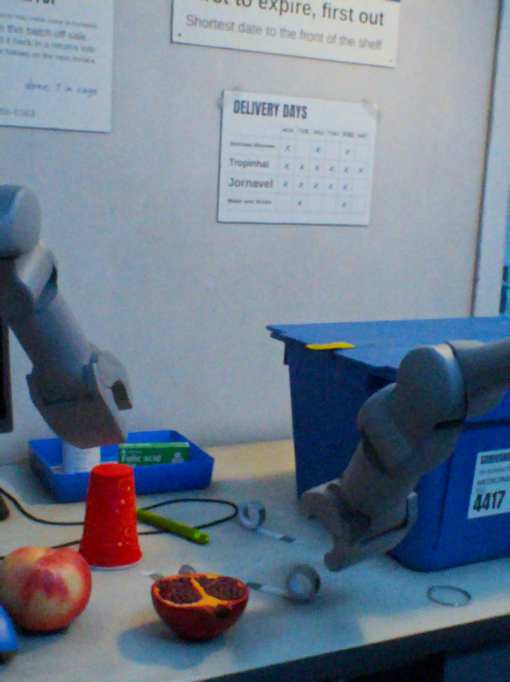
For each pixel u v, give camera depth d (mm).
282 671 950
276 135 1622
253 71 1585
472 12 1766
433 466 876
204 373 1642
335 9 1631
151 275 1566
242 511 1297
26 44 1408
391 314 1802
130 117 1503
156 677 906
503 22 1787
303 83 1632
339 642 993
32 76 1420
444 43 1749
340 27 1642
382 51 1688
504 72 1809
